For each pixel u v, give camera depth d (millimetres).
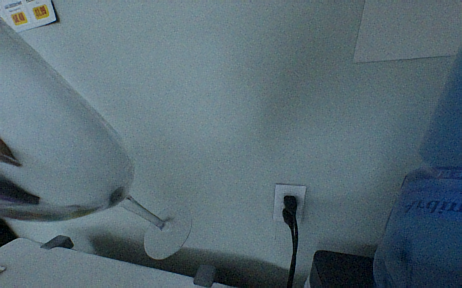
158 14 257
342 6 207
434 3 189
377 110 240
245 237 397
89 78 328
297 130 276
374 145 259
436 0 187
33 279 360
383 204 291
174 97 303
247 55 251
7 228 687
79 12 284
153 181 396
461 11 186
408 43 206
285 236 368
